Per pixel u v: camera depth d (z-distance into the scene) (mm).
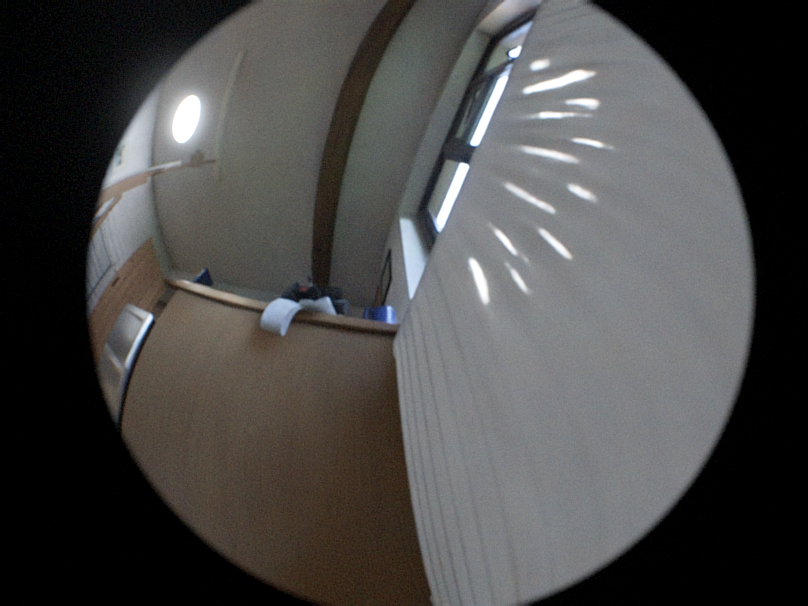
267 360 325
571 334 70
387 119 1166
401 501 206
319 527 112
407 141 1322
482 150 157
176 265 1372
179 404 122
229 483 89
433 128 1102
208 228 1314
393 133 1258
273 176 1261
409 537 140
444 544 72
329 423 289
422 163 1284
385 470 251
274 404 266
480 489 80
